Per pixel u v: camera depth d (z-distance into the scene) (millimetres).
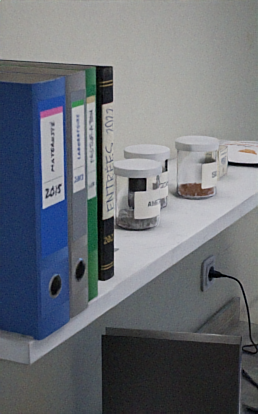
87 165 1260
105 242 1378
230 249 2623
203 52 2286
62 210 1190
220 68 2397
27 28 1594
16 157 1132
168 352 1767
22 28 1580
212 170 1830
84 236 1257
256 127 2698
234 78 2495
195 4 2210
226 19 2395
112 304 1369
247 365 2404
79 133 1212
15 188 1144
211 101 2369
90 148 1262
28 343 1175
